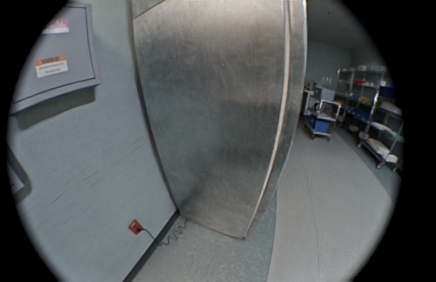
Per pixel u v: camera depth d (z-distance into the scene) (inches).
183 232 38.26
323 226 30.65
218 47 12.67
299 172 57.69
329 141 81.84
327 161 61.14
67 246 10.47
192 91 17.17
